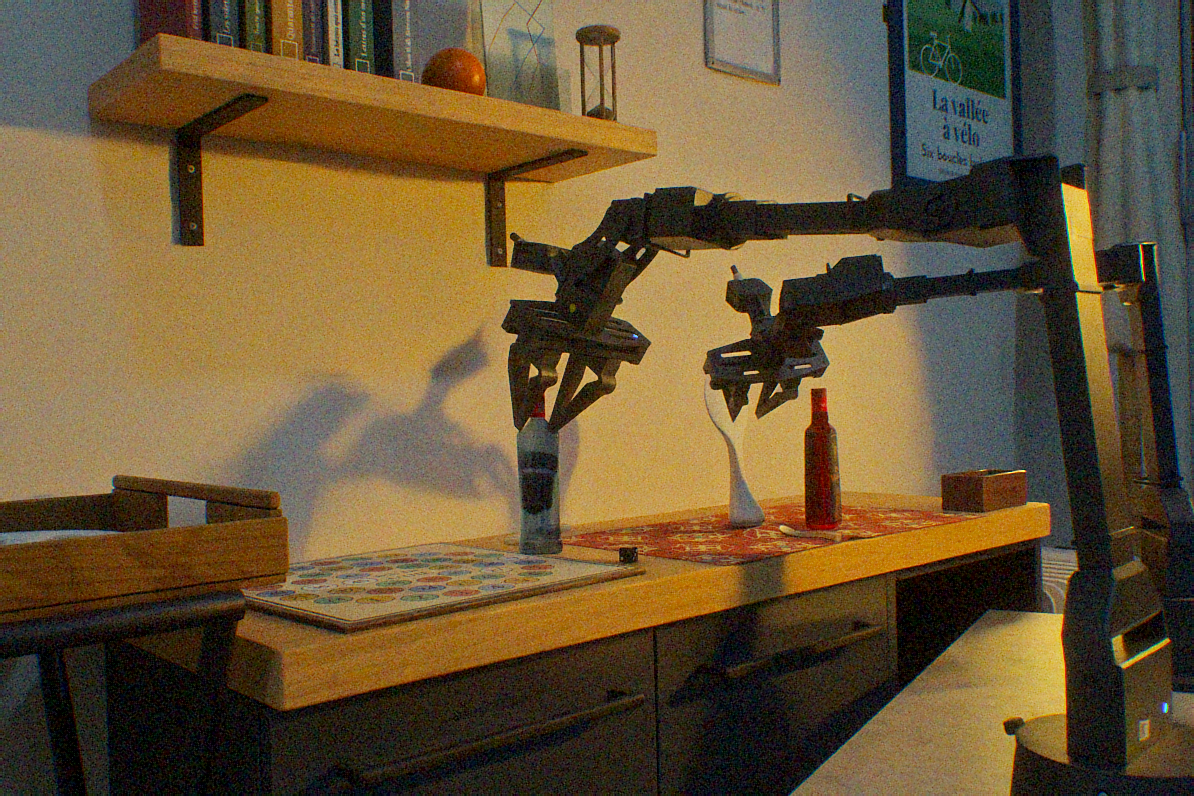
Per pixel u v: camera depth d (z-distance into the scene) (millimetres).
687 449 1646
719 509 1629
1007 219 663
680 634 1091
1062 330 669
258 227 1197
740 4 1735
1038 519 1550
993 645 1262
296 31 1042
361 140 1203
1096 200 2129
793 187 1826
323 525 1244
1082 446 663
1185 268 2573
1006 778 838
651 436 1596
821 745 1242
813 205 790
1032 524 1538
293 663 791
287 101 1039
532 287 1451
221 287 1168
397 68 1133
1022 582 1604
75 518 1030
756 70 1759
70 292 1067
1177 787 609
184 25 989
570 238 1497
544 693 974
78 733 1066
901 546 1317
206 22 1001
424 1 1344
